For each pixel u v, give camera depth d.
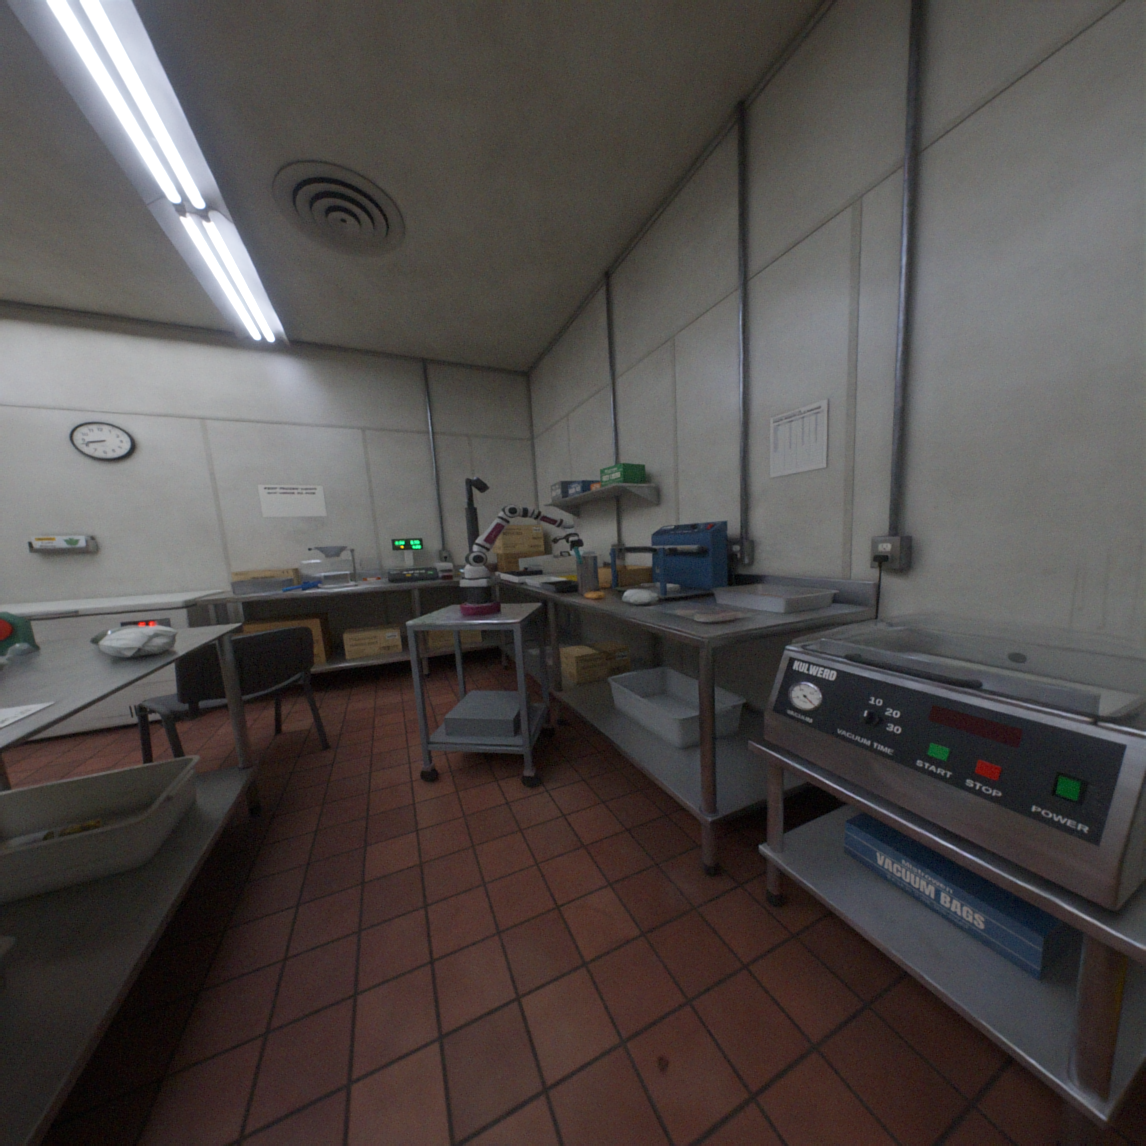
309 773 1.744
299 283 2.348
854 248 1.207
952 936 0.785
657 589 1.763
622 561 2.601
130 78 1.251
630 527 2.472
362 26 1.210
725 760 1.370
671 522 2.116
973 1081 0.690
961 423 1.035
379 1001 0.851
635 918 1.014
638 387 2.241
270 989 0.883
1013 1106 0.659
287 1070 0.743
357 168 1.658
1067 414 0.877
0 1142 0.533
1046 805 0.564
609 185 1.786
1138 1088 0.674
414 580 3.107
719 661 1.914
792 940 0.942
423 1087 0.712
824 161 1.256
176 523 2.816
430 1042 0.777
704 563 1.656
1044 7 0.843
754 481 1.623
